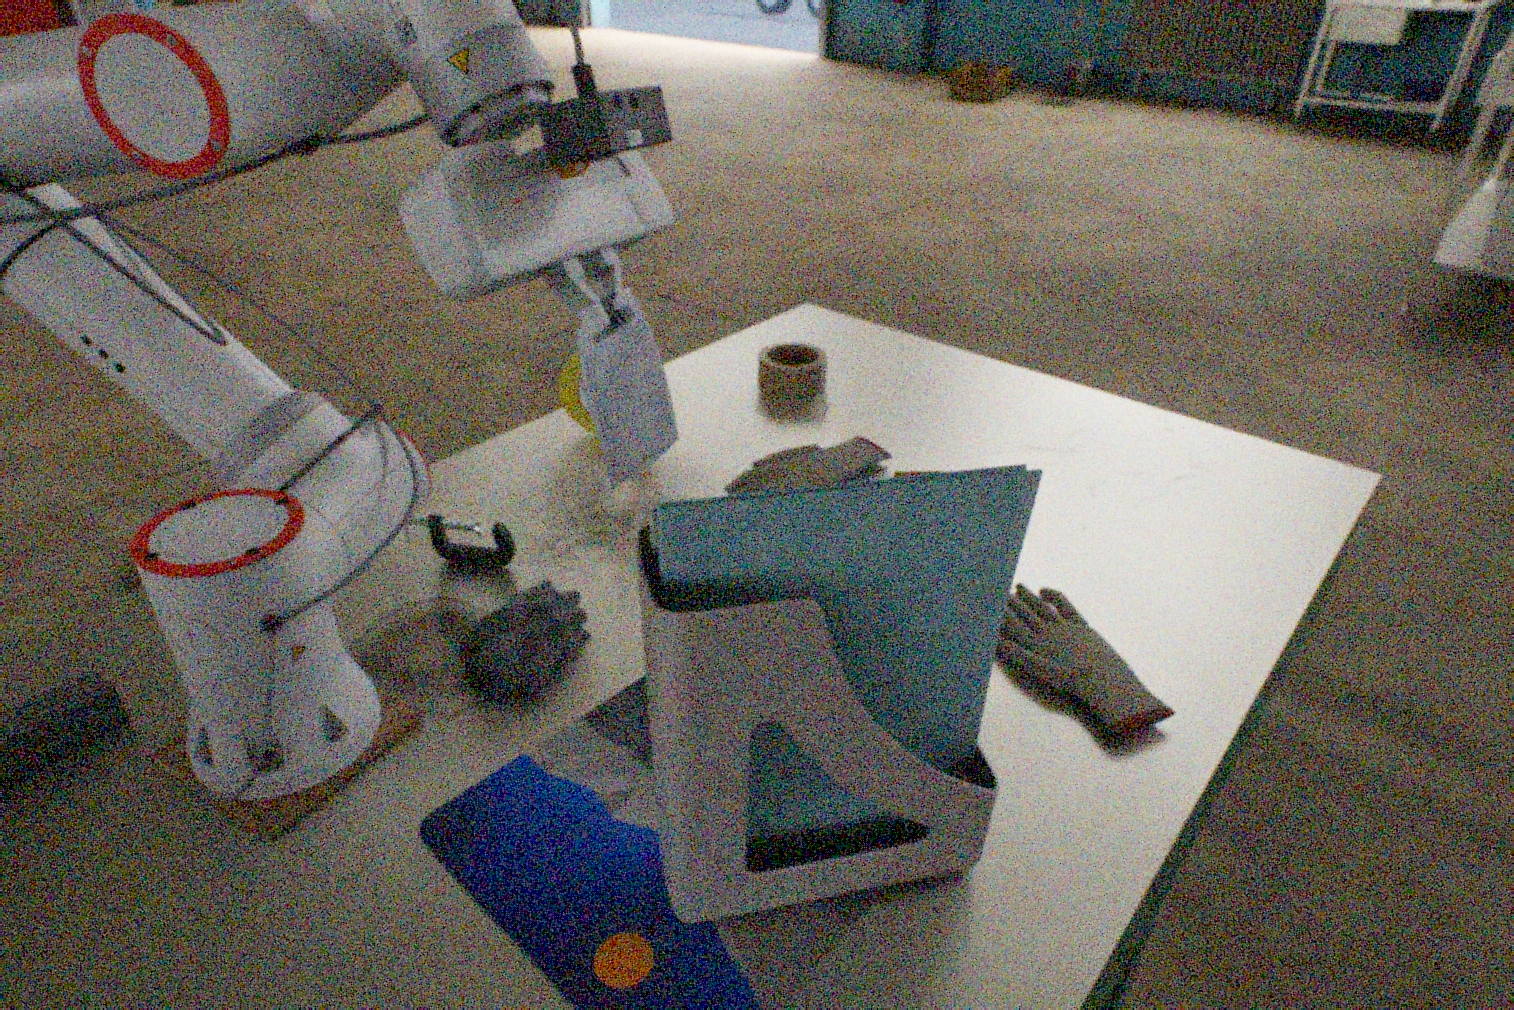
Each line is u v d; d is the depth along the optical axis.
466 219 0.527
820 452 1.254
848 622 0.616
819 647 0.562
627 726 0.858
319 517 0.773
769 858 0.723
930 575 0.612
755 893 0.679
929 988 0.654
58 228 0.757
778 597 0.592
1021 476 0.587
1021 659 0.921
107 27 0.490
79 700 0.824
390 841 0.752
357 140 0.617
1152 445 1.325
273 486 0.777
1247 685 0.914
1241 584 1.052
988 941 0.684
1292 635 1.056
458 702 0.883
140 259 0.799
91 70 0.504
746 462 1.270
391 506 0.849
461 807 0.779
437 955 0.671
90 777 0.804
